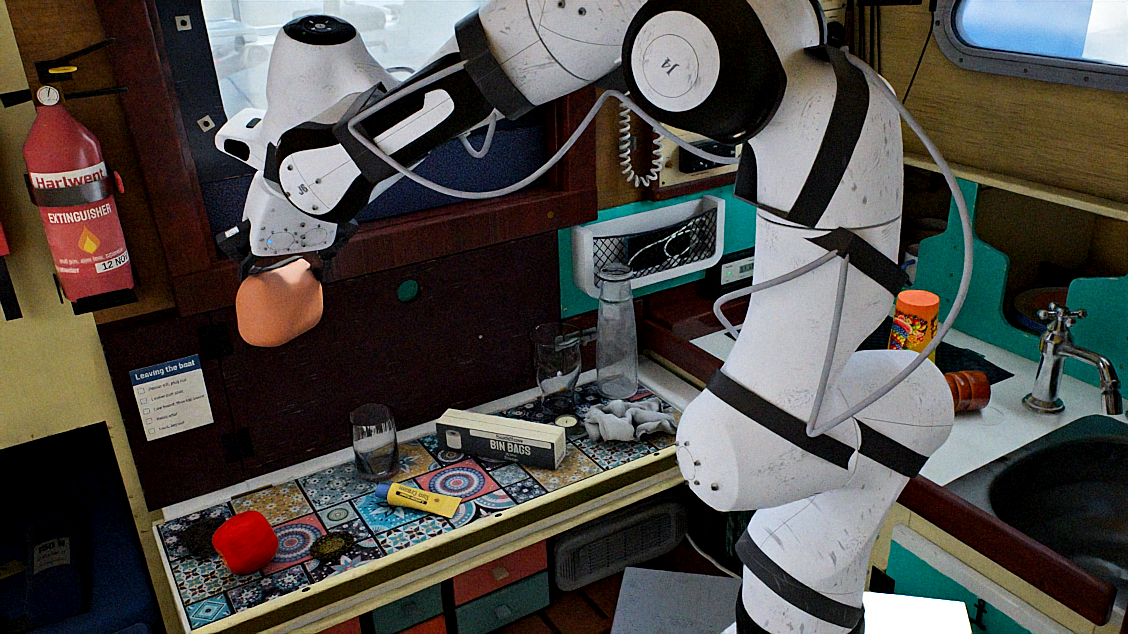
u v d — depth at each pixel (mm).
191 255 1233
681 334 1681
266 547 1181
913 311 1500
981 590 1179
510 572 1467
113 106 1140
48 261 1162
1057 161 1476
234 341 1308
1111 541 1368
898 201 688
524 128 1492
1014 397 1471
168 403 1289
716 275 1730
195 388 1302
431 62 779
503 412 1556
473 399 1566
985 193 1636
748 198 744
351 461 1437
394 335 1440
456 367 1522
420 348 1473
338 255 1338
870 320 707
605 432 1426
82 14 1089
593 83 1467
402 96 775
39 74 1036
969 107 1576
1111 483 1379
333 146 830
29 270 1154
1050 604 1116
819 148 648
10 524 1833
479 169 1474
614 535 1568
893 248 699
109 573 1754
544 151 1526
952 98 1598
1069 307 1495
